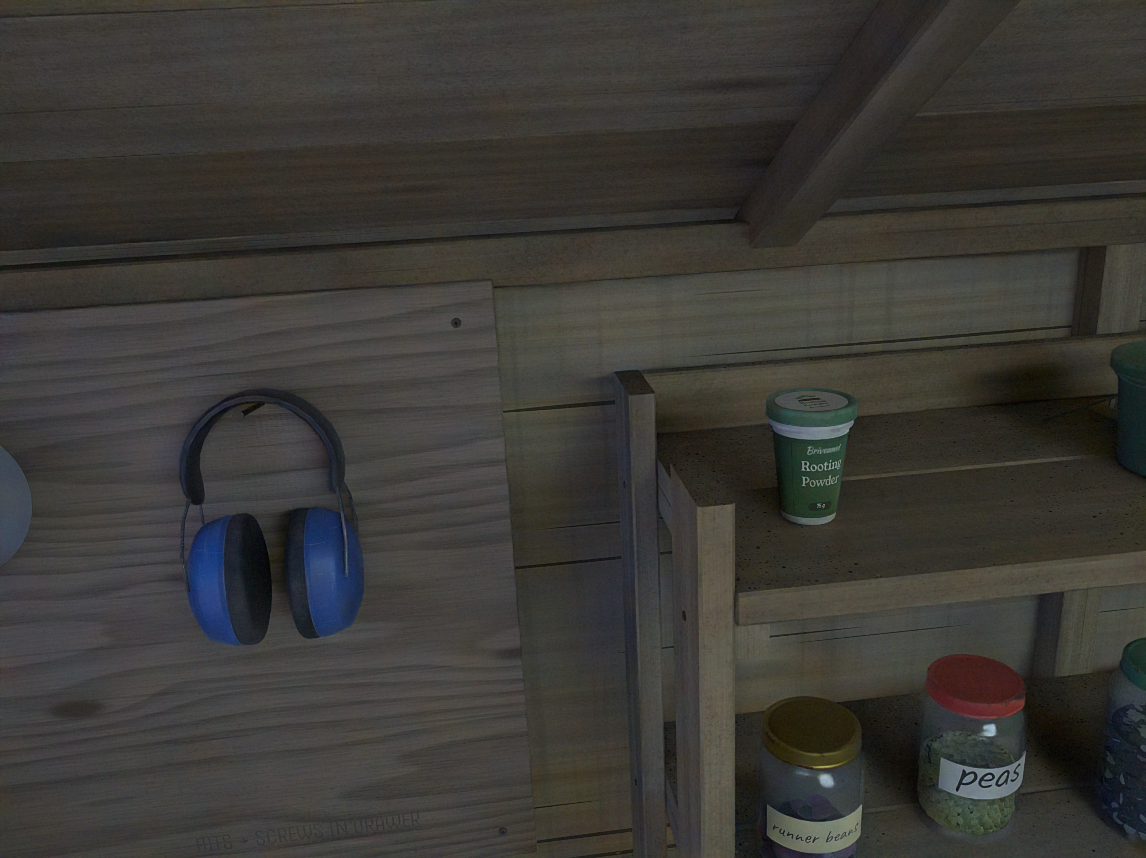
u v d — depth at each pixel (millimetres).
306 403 702
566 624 862
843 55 528
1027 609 918
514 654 809
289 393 706
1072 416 746
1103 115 652
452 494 758
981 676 694
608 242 723
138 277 690
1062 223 761
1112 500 589
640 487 708
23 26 436
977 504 594
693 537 502
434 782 839
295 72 497
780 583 508
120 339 691
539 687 880
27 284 683
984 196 792
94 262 699
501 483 760
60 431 706
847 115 530
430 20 462
